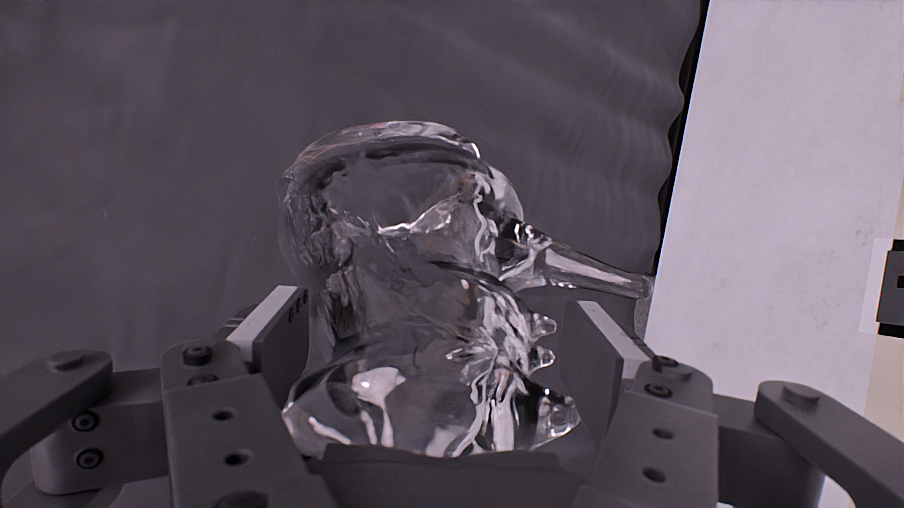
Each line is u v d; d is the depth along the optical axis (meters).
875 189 0.402
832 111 0.443
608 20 0.543
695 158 0.553
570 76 0.521
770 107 0.493
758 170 0.488
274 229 0.385
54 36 0.311
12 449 0.064
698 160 0.549
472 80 0.454
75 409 0.074
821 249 0.425
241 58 0.364
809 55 0.472
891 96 0.407
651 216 0.567
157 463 0.082
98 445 0.078
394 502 0.056
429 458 0.065
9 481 0.313
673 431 0.062
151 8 0.340
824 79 0.456
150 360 0.348
